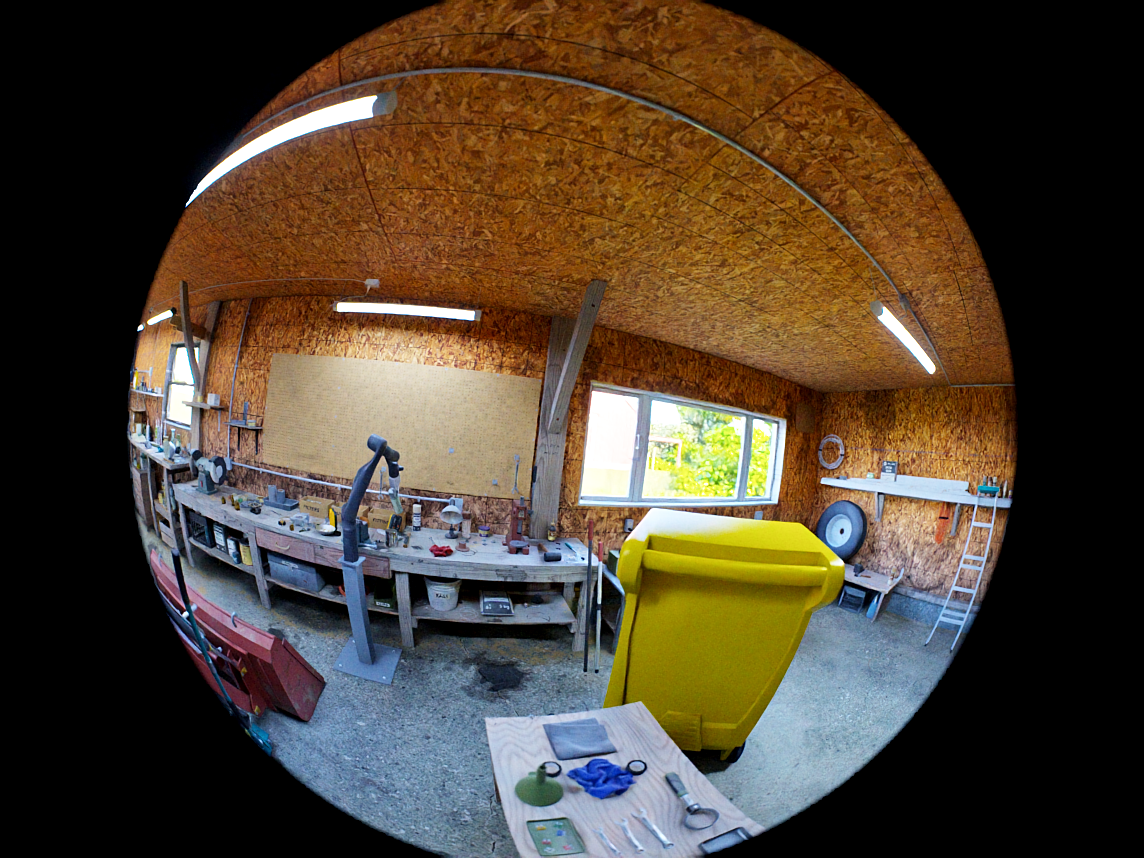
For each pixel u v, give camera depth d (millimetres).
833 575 769
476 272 1898
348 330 2206
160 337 1188
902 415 2426
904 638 1341
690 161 804
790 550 959
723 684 990
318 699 932
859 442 3071
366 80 350
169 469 1125
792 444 3521
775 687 880
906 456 2330
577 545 2548
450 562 1885
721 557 1056
